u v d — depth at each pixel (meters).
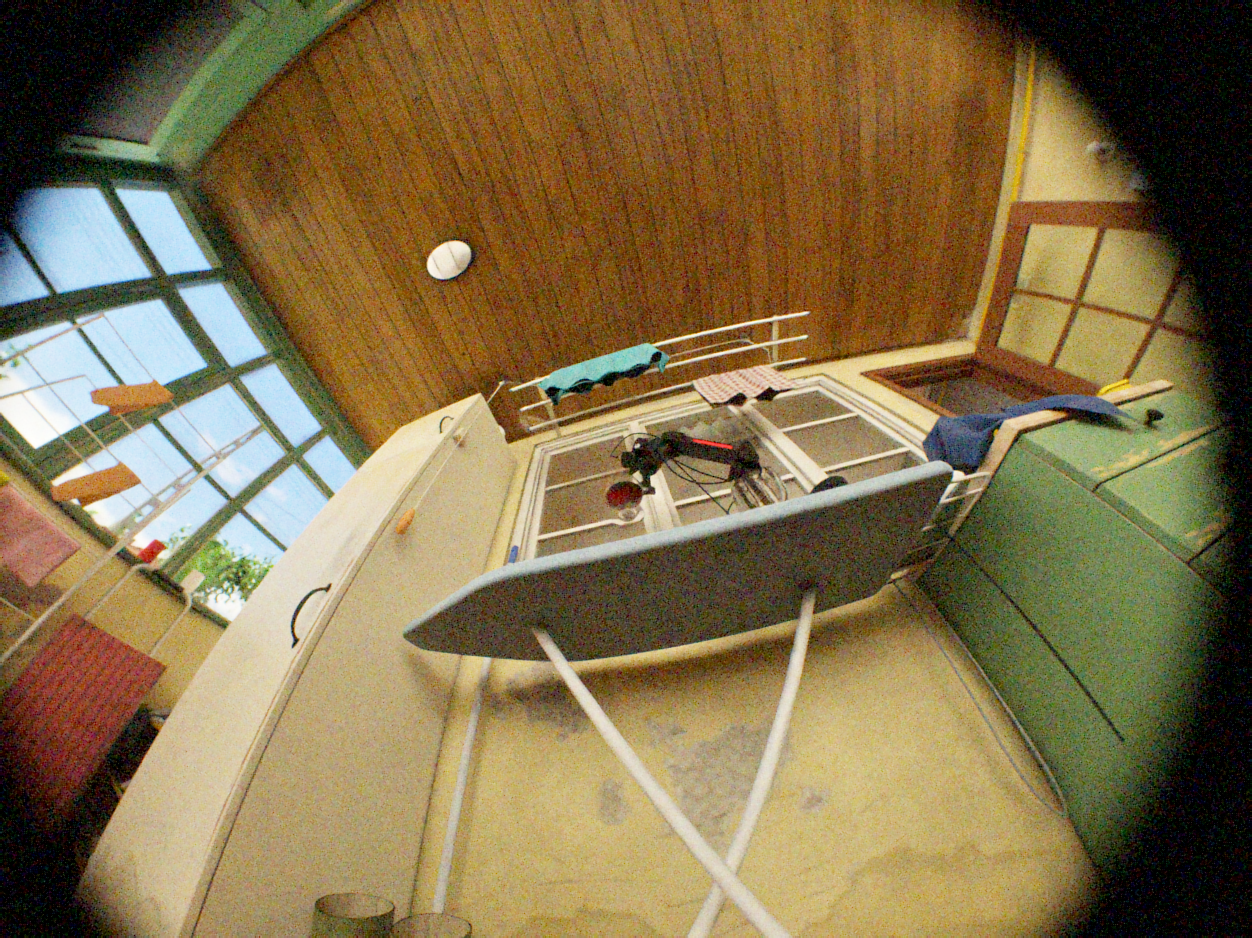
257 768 0.273
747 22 0.527
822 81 0.638
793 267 1.240
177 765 0.267
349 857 0.325
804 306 1.371
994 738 0.293
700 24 0.558
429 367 1.607
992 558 0.352
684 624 0.548
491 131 0.865
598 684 0.678
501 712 0.683
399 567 0.704
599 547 0.418
